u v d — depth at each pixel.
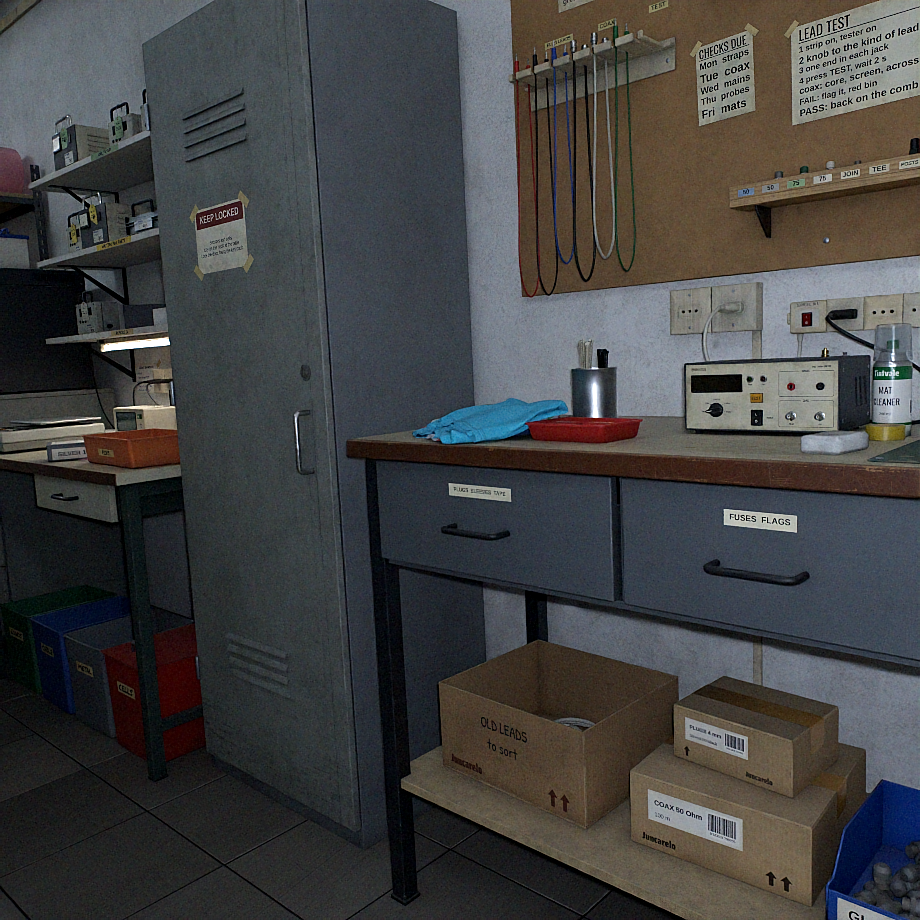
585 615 1.849
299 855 1.775
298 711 1.848
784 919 1.139
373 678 1.773
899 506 0.895
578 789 1.375
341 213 1.647
